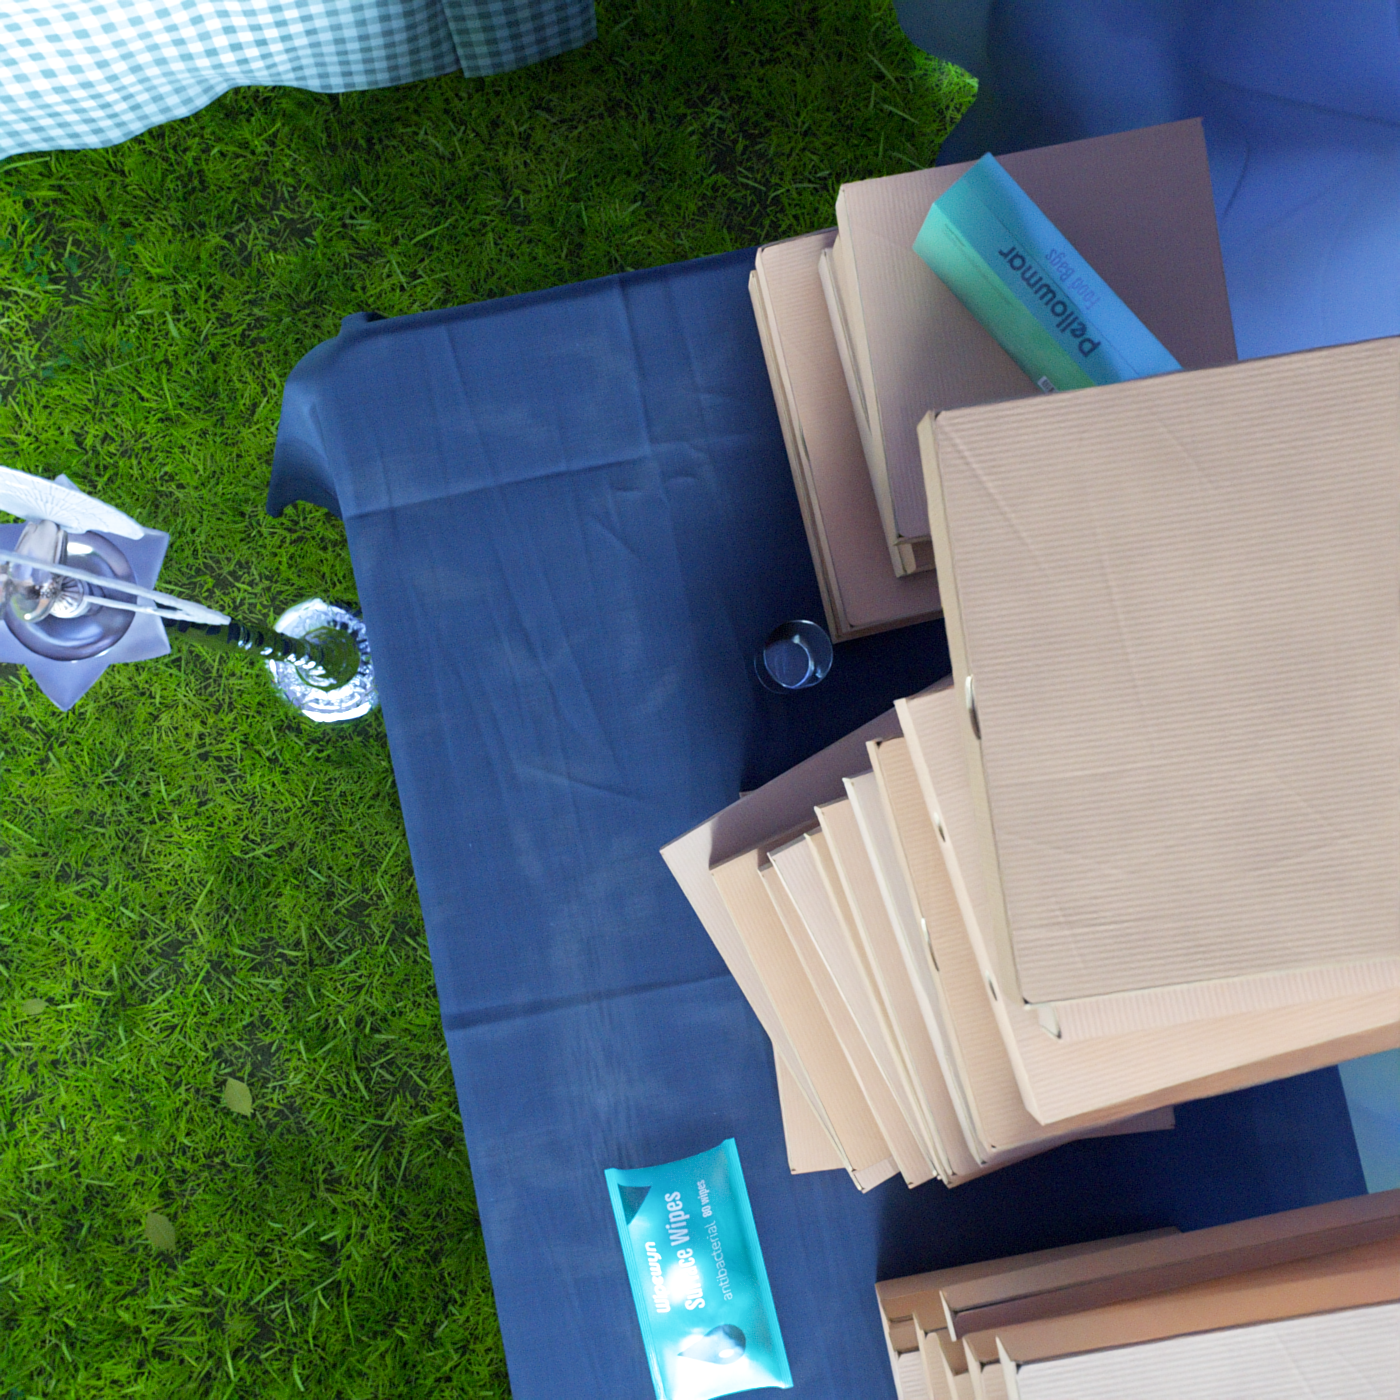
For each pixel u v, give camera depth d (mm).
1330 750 820
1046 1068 905
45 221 2102
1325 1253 1035
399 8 1758
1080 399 822
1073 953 817
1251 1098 1347
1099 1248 1325
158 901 2083
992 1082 950
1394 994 907
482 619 1354
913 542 1167
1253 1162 1346
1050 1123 949
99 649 1219
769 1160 1346
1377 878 818
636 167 2105
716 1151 1326
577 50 2100
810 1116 1300
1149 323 1134
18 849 2091
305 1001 2070
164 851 2091
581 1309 1344
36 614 1132
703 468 1357
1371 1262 989
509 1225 1345
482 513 1356
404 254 2103
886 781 952
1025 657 820
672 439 1357
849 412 1265
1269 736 820
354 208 2107
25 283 2091
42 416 2078
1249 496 823
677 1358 1308
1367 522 822
